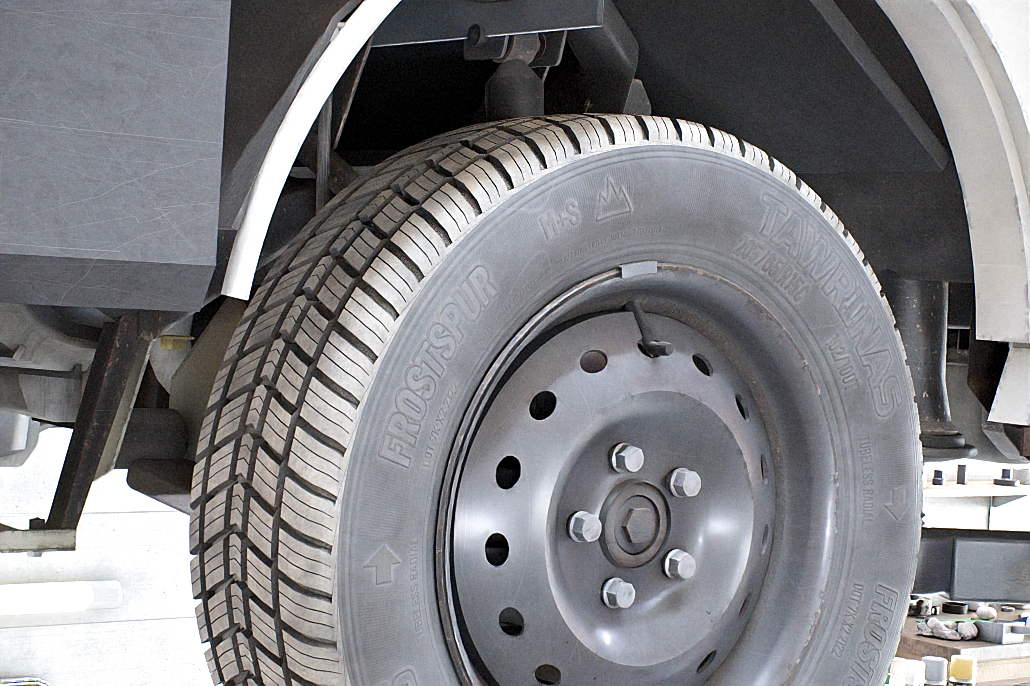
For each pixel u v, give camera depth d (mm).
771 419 1747
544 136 1549
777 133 1945
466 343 1485
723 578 1681
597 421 1584
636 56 1944
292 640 1449
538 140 1542
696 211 1612
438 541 1497
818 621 1747
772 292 1683
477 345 1495
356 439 1437
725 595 1679
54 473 4621
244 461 1492
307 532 1432
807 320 1705
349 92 1865
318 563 1432
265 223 1349
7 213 1230
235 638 1517
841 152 1910
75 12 1246
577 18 1780
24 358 1869
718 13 1824
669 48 1922
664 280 1620
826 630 1747
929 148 1829
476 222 1490
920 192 1894
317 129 1886
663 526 1656
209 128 1298
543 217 1517
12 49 1226
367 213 1542
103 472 1857
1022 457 2445
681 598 1675
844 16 1755
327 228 1568
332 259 1521
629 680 1624
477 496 1549
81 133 1252
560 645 1579
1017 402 1856
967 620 6166
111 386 1772
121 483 4722
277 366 1496
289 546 1440
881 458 1759
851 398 1740
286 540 1443
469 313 1482
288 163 1352
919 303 1952
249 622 1495
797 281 1688
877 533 1763
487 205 1496
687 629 1660
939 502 6409
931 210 1892
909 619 6133
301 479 1447
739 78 1898
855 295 1724
